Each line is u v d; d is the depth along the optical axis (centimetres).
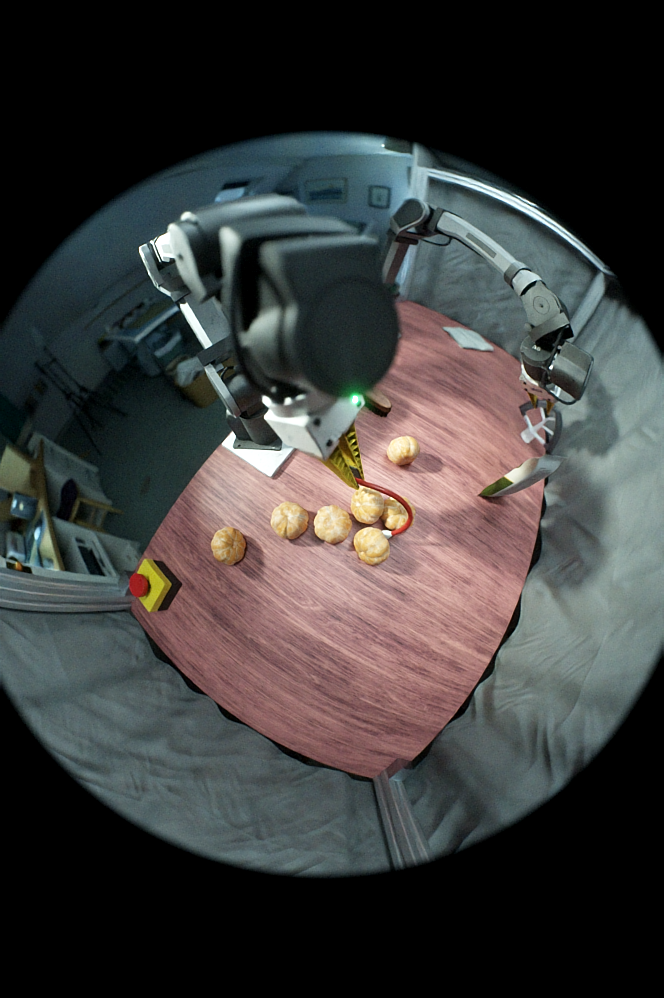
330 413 16.2
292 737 24.7
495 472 38.7
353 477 26.0
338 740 24.4
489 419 43.1
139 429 143.2
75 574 29.9
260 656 29.9
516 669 21.1
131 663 22.1
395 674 28.4
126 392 163.8
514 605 30.3
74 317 76.8
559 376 14.1
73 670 10.1
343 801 13.0
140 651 26.0
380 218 119.5
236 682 28.2
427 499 37.2
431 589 32.6
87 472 111.5
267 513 37.1
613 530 13.7
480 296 43.5
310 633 31.1
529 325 14.1
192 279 6.5
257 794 11.0
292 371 7.6
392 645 30.1
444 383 46.4
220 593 33.1
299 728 25.4
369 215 119.7
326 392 8.1
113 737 6.8
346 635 30.9
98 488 112.9
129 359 189.1
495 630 29.2
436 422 42.4
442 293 52.3
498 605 30.7
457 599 31.7
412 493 37.6
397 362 48.4
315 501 37.6
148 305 101.4
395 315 7.2
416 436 41.2
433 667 28.3
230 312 5.6
